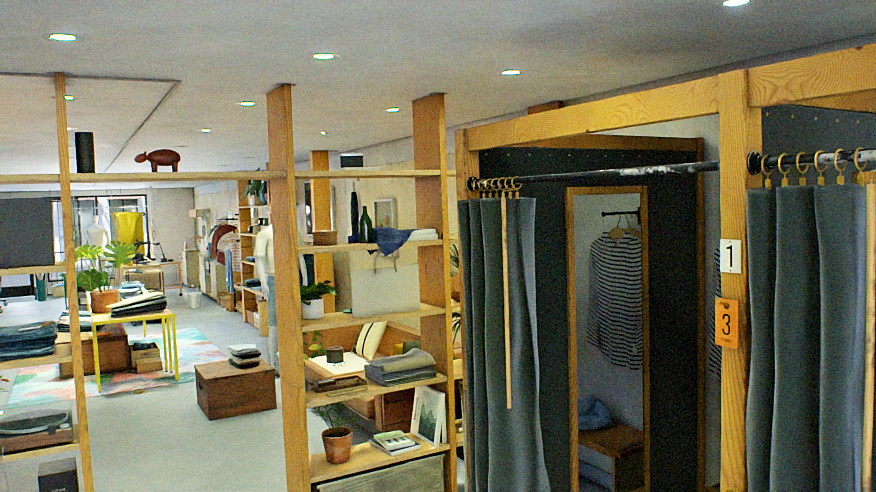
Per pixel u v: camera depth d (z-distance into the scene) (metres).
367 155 6.859
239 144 6.141
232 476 4.342
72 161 7.200
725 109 1.518
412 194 6.007
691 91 1.616
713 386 3.278
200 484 4.221
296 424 3.368
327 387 3.573
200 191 15.479
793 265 1.347
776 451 1.386
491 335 2.329
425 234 3.716
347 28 2.269
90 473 2.828
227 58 2.640
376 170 3.495
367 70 2.997
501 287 2.319
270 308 6.974
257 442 4.978
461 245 2.478
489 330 2.331
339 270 7.735
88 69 2.707
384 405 4.527
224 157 7.566
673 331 3.195
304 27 2.233
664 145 3.112
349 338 6.299
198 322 10.488
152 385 6.687
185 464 4.566
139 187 15.063
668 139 3.125
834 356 1.267
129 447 4.921
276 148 3.381
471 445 2.516
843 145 1.730
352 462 3.558
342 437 3.515
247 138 5.653
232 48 2.480
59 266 2.751
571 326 2.828
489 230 2.325
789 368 1.364
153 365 7.285
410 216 6.067
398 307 3.656
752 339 1.436
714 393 3.274
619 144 2.959
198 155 7.151
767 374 1.427
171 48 2.433
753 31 2.465
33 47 2.303
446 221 3.720
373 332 5.992
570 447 2.867
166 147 6.127
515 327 2.341
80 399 2.802
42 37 2.170
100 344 7.218
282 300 3.446
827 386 1.274
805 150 1.635
